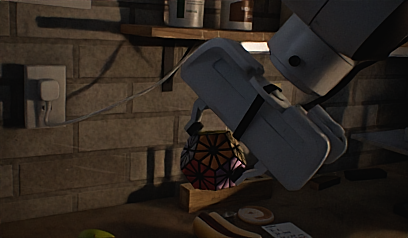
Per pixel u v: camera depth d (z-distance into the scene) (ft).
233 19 3.129
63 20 2.873
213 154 1.869
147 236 2.836
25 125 2.819
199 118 1.926
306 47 1.586
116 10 3.029
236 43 1.846
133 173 3.331
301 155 1.711
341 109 4.287
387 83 4.542
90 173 3.165
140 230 2.910
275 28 3.714
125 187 3.321
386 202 3.641
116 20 3.042
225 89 1.799
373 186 4.003
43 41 2.838
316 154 1.689
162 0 3.177
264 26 3.656
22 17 2.750
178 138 3.463
